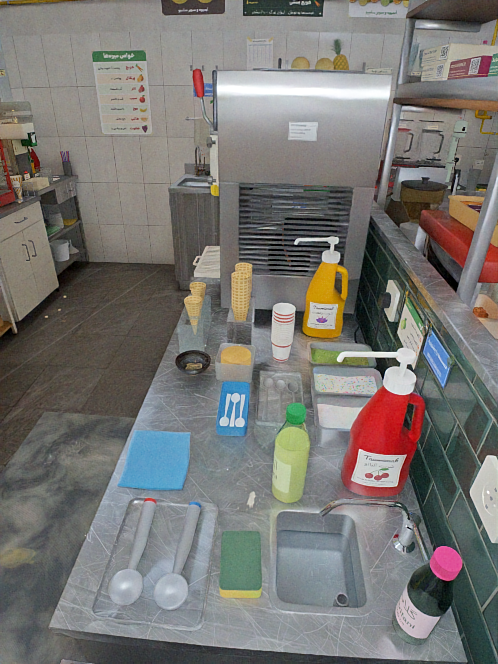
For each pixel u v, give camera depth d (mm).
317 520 735
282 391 1020
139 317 3139
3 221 2644
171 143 3501
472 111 3189
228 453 847
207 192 3073
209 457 837
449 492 665
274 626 564
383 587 612
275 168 1102
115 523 702
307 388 1037
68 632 559
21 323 3010
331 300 1182
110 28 3080
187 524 675
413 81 3117
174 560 643
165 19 3027
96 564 637
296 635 554
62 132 3509
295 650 538
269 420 929
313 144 1063
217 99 1024
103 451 1962
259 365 1122
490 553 530
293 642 546
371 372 1003
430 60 1127
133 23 3054
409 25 1179
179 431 900
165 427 910
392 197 1821
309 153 1075
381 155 3420
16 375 2477
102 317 3131
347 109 1013
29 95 3366
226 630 559
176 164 3590
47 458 1914
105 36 3106
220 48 3102
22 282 2900
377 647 540
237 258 1248
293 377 1070
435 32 2938
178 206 3153
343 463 774
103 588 601
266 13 2960
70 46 3156
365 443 696
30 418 2153
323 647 541
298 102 1014
